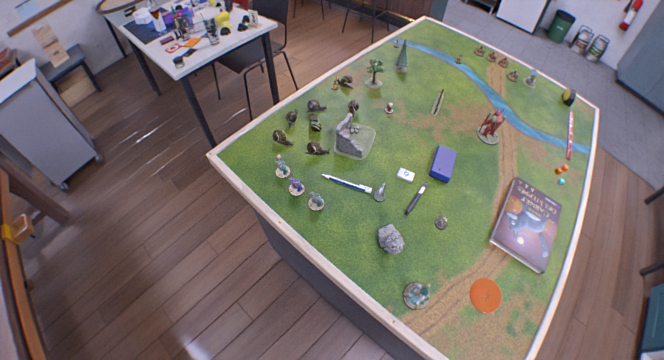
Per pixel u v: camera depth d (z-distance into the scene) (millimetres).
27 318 663
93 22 2343
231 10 1693
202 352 1189
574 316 1194
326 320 1299
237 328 1269
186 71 1307
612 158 1873
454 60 1043
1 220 861
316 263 595
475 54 1081
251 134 807
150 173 1831
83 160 1762
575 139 797
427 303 527
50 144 1486
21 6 1660
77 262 1422
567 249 574
